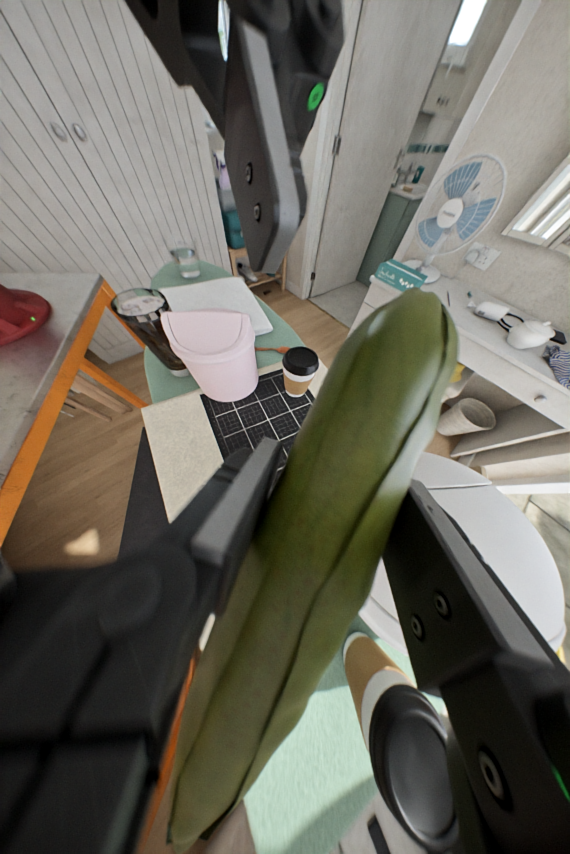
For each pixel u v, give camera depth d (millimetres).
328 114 1089
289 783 178
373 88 1097
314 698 204
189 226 1137
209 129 1236
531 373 763
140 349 1500
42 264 894
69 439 1139
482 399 1365
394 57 1054
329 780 181
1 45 563
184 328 254
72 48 625
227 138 50
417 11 976
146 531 764
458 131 818
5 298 361
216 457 319
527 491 967
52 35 596
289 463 51
